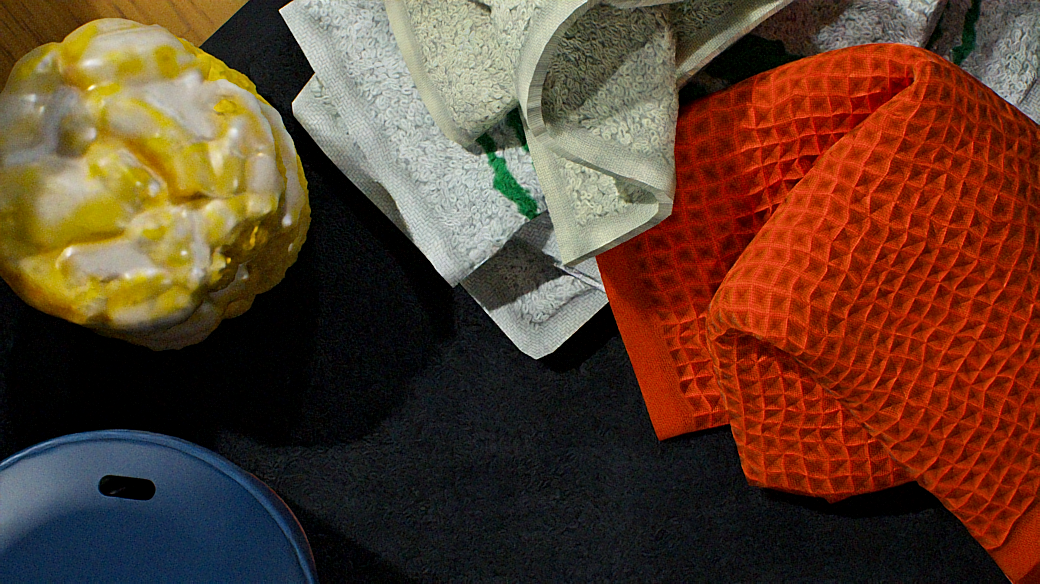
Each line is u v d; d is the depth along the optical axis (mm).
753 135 647
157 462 560
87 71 637
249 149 637
